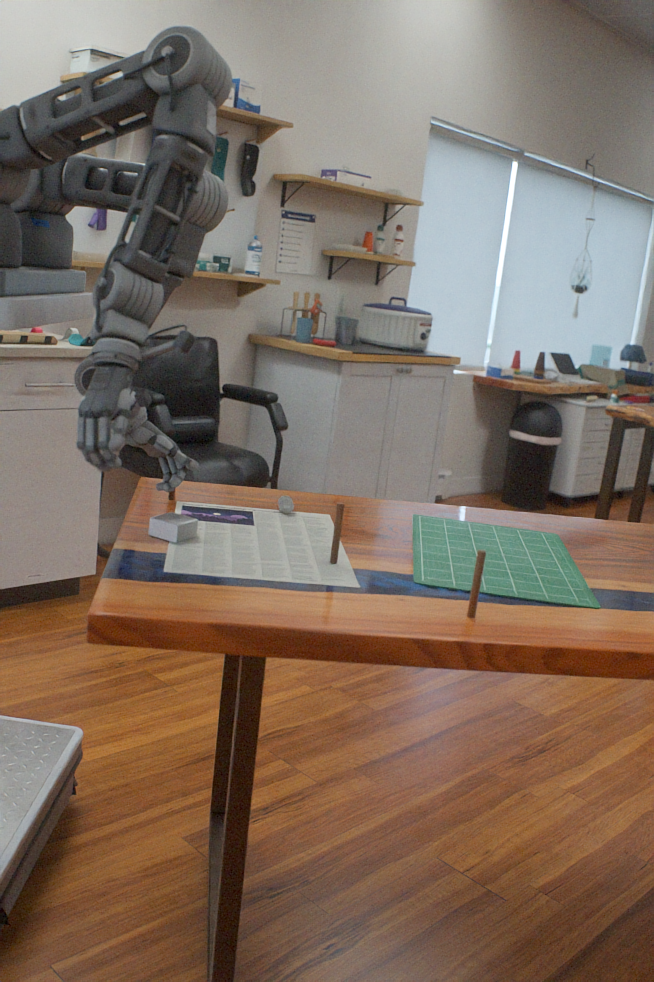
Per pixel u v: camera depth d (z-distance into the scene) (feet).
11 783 5.839
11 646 9.252
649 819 7.432
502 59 16.192
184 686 8.894
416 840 6.827
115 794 6.936
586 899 6.303
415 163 15.320
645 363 23.060
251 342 13.746
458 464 18.408
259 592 4.370
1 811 5.525
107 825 6.532
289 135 13.307
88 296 5.504
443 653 4.081
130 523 5.217
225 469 11.704
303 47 13.036
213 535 5.176
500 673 10.111
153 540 4.960
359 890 6.165
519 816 7.301
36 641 9.452
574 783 7.909
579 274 19.281
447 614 4.381
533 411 17.780
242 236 13.145
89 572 10.602
